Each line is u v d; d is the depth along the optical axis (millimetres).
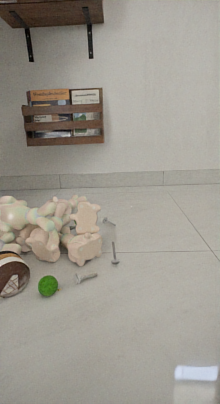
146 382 338
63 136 1216
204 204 1016
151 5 1058
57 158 1312
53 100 1180
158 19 1074
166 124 1229
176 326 425
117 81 1167
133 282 546
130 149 1281
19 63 1155
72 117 1226
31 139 1173
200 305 471
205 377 342
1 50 1139
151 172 1309
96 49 1122
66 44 1120
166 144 1264
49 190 1336
